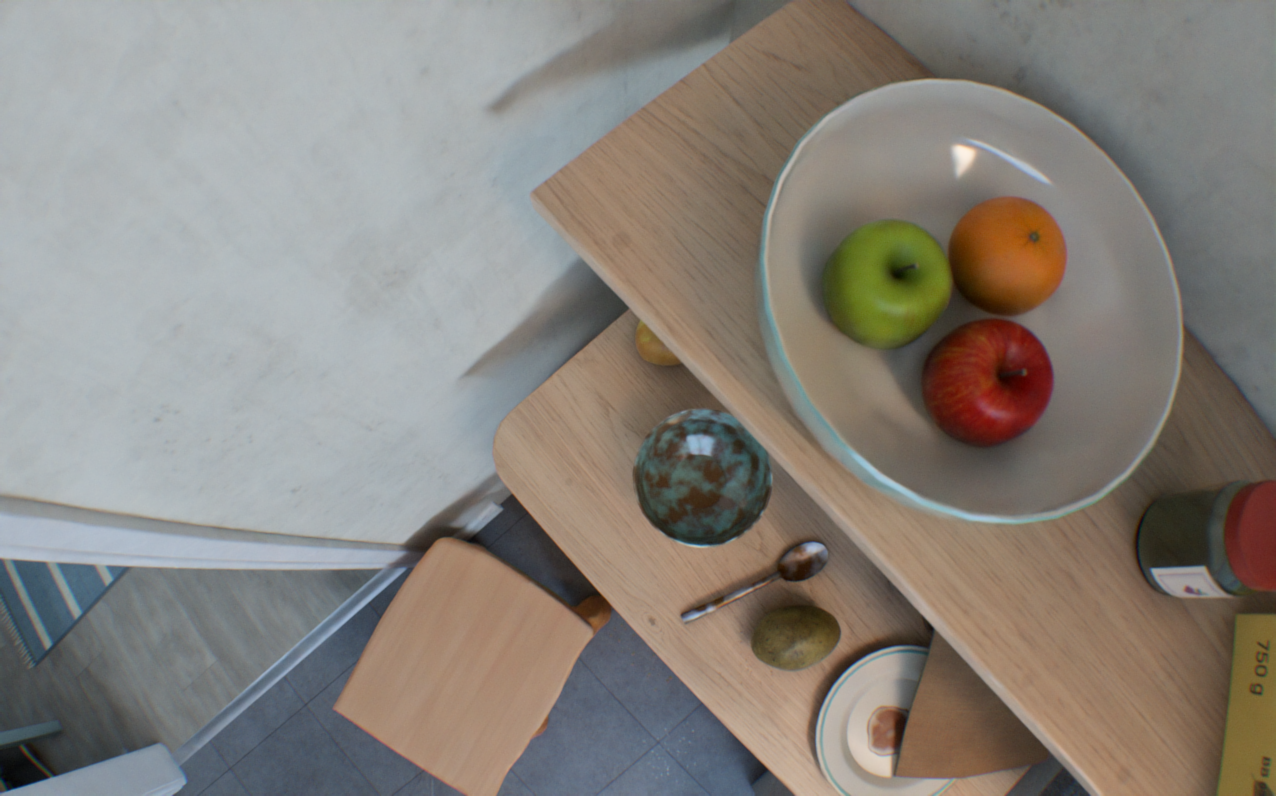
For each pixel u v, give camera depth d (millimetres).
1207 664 384
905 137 448
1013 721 706
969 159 452
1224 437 427
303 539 878
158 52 271
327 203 452
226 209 383
